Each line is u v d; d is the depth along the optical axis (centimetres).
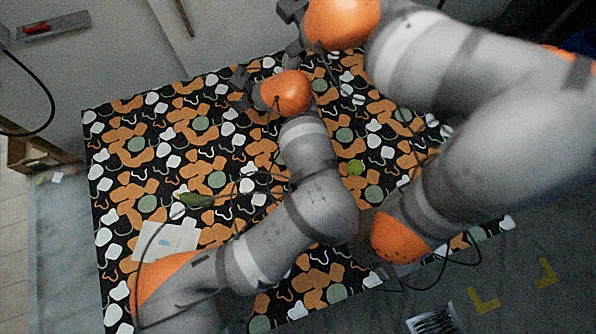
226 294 59.5
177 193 112.4
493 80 35.4
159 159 119.2
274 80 79.6
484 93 37.0
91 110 128.8
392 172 115.6
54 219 188.2
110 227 108.9
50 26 108.8
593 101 27.2
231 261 59.0
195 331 58.2
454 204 36.4
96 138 123.4
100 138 123.4
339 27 48.6
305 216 53.9
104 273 102.8
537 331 160.4
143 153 120.4
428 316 164.1
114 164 118.7
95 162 119.1
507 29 229.9
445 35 36.6
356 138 121.6
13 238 184.0
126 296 99.8
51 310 168.0
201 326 59.2
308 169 67.3
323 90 131.0
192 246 105.7
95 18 115.9
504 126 28.4
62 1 106.7
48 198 193.7
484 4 192.3
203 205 108.2
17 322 165.9
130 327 96.2
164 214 110.5
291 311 97.3
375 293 168.8
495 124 29.0
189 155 119.7
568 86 28.4
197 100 129.9
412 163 116.9
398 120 124.5
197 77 134.8
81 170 201.0
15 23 107.8
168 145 121.6
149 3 108.1
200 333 58.8
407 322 163.0
